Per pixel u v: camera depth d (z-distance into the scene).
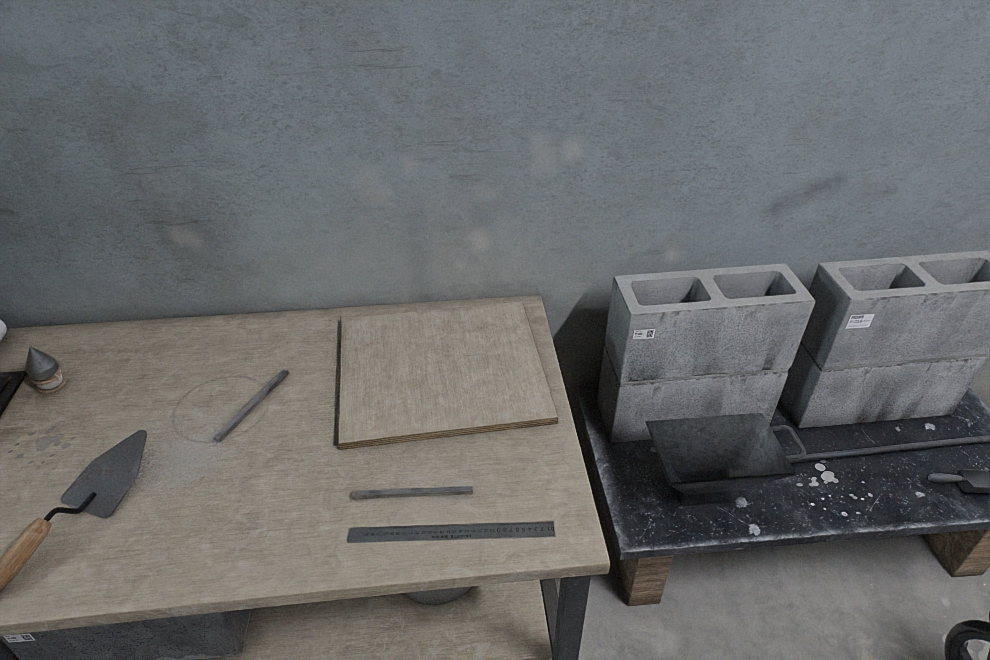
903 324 1.473
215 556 1.062
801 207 1.509
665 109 1.332
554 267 1.543
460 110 1.291
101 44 1.160
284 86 1.232
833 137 1.409
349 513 1.121
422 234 1.454
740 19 1.239
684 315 1.394
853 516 1.469
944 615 1.617
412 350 1.403
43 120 1.230
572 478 1.173
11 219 1.342
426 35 1.201
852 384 1.578
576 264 1.544
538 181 1.402
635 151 1.382
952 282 1.569
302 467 1.194
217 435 1.239
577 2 1.192
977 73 1.354
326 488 1.159
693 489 1.416
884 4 1.250
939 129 1.423
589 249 1.522
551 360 1.406
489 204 1.424
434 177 1.373
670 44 1.254
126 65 1.184
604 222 1.481
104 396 1.331
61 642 1.273
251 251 1.439
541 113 1.311
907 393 1.621
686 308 1.392
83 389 1.346
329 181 1.356
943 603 1.639
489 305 1.519
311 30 1.177
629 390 1.515
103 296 1.473
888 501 1.499
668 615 1.613
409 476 1.178
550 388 1.343
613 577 1.687
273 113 1.260
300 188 1.359
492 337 1.434
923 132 1.423
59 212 1.342
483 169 1.373
